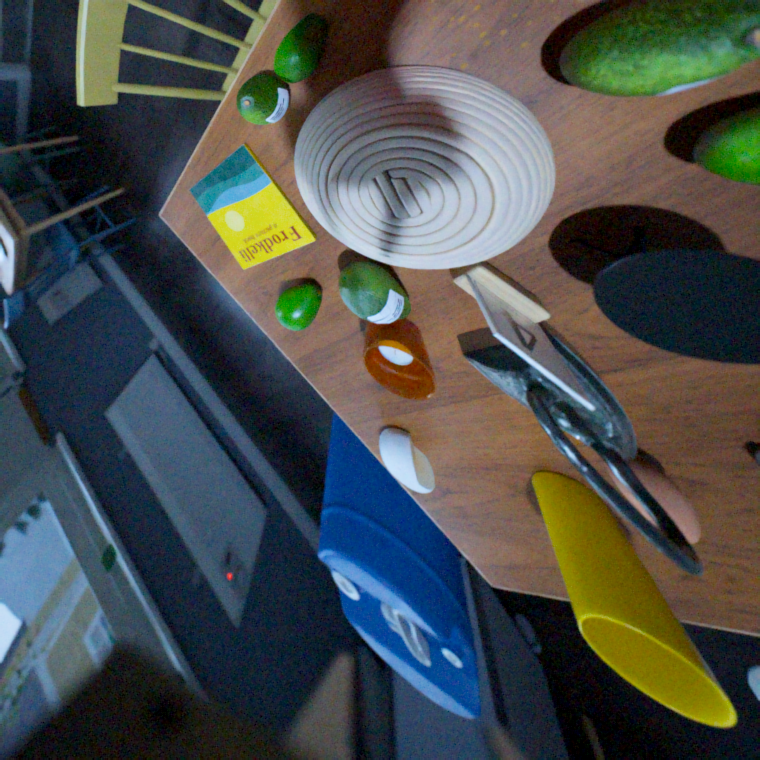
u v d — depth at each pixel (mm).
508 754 64
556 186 231
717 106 180
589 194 221
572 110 215
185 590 1270
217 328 1728
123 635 1188
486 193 199
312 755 57
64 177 2467
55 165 2512
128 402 1614
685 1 141
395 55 272
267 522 1571
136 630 1211
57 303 1819
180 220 532
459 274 270
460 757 773
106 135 1899
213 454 1619
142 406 1631
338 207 264
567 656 1010
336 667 79
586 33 177
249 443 1805
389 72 262
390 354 327
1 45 2080
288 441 1610
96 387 1660
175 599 1240
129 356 1862
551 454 281
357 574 611
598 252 227
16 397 1474
